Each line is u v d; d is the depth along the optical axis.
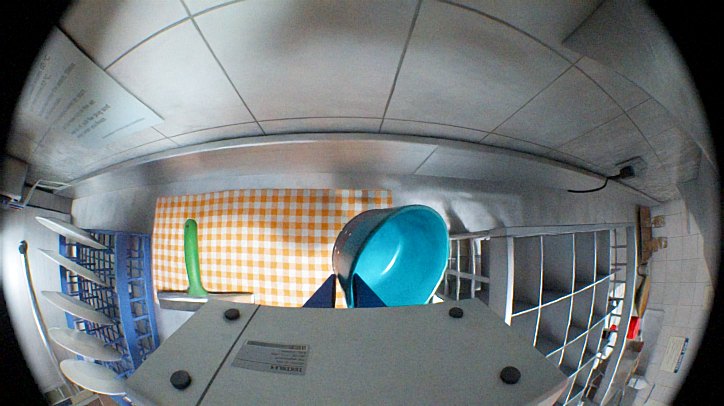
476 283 0.359
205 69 0.118
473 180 0.385
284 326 0.066
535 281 0.217
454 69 0.138
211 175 0.332
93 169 0.204
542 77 0.117
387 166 0.336
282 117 0.212
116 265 0.216
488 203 0.381
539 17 0.062
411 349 0.056
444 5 0.079
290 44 0.115
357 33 0.110
